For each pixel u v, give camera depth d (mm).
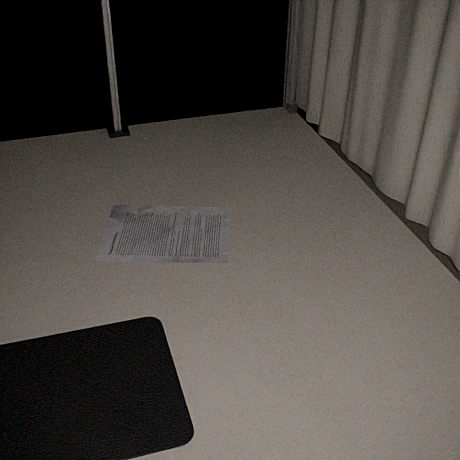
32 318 1109
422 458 878
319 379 1000
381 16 1360
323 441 901
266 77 1890
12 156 1618
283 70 1893
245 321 1111
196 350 1050
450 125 1214
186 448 888
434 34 1211
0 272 1216
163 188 1492
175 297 1163
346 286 1196
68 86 1728
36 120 1757
